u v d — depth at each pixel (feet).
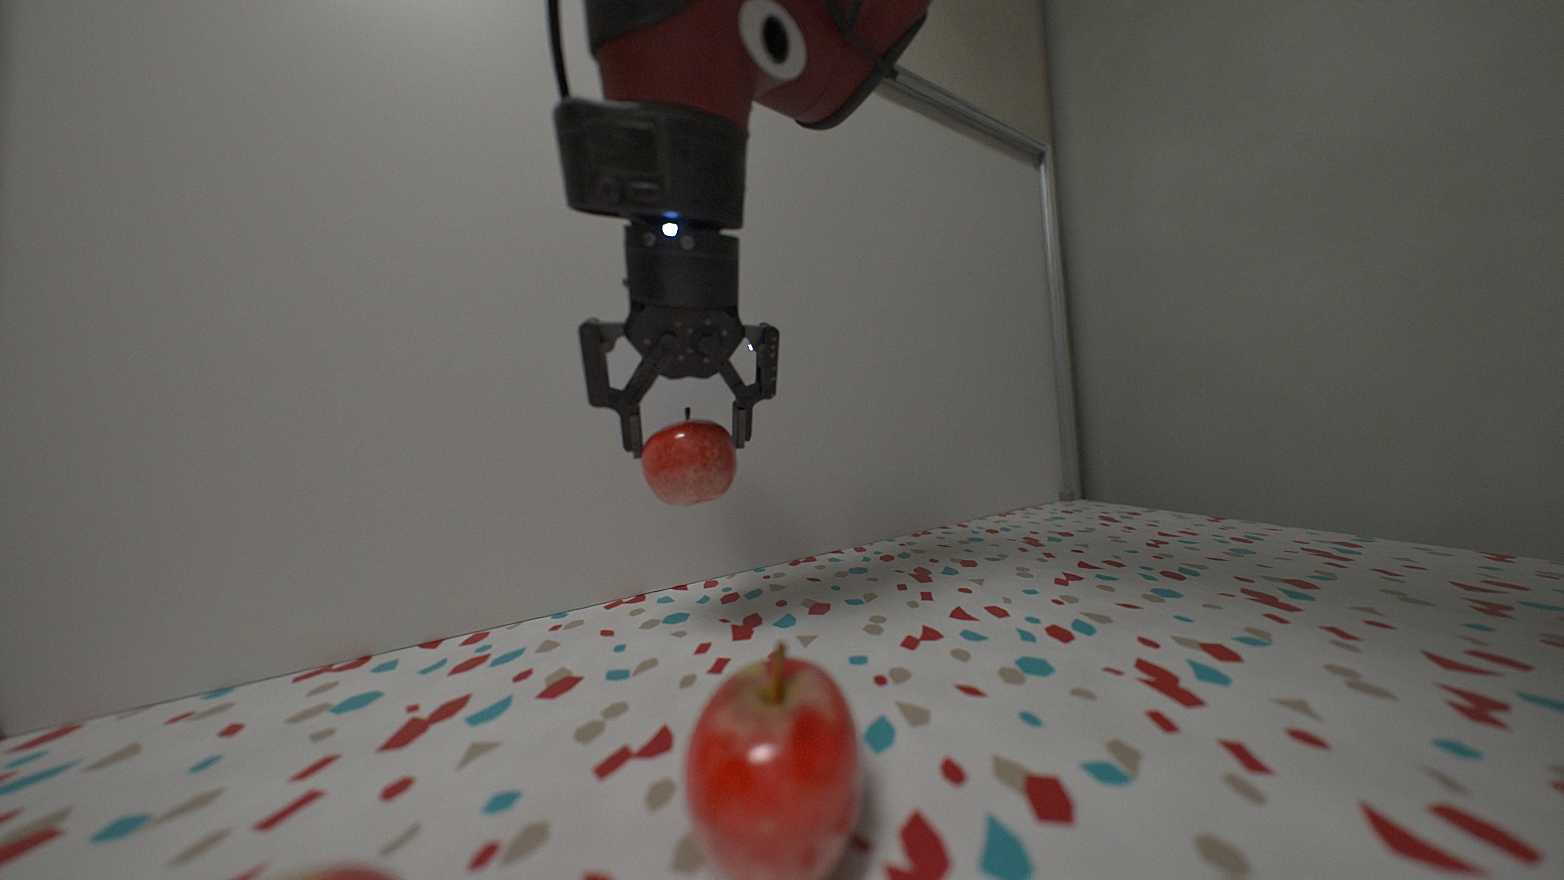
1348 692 0.709
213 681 0.873
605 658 0.932
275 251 0.962
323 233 1.003
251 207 0.948
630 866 0.477
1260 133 2.149
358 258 1.031
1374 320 1.837
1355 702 0.685
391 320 1.053
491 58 1.201
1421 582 1.125
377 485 1.019
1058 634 0.943
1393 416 1.798
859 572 1.407
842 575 1.386
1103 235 2.851
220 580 0.888
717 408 1.462
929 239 2.068
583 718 0.734
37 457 0.790
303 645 0.940
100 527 0.818
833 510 1.672
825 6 0.734
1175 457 2.507
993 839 0.488
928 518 1.928
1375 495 1.845
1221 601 1.069
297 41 1.005
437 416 1.084
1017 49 2.994
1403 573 1.190
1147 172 2.608
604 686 0.826
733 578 1.406
